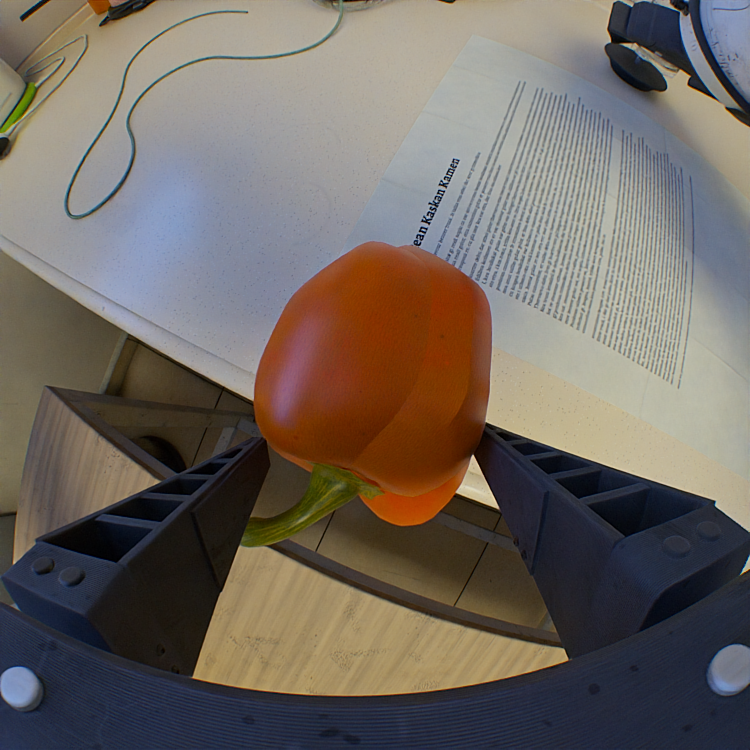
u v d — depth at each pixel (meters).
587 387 0.199
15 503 0.673
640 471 0.190
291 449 0.085
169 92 0.245
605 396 0.198
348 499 0.105
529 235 0.214
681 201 0.220
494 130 0.228
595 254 0.212
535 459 0.079
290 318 0.094
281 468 1.053
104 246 0.220
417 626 0.281
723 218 0.219
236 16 0.266
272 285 0.211
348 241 0.214
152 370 1.103
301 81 0.239
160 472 0.327
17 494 0.682
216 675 0.271
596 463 0.070
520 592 0.978
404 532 1.020
